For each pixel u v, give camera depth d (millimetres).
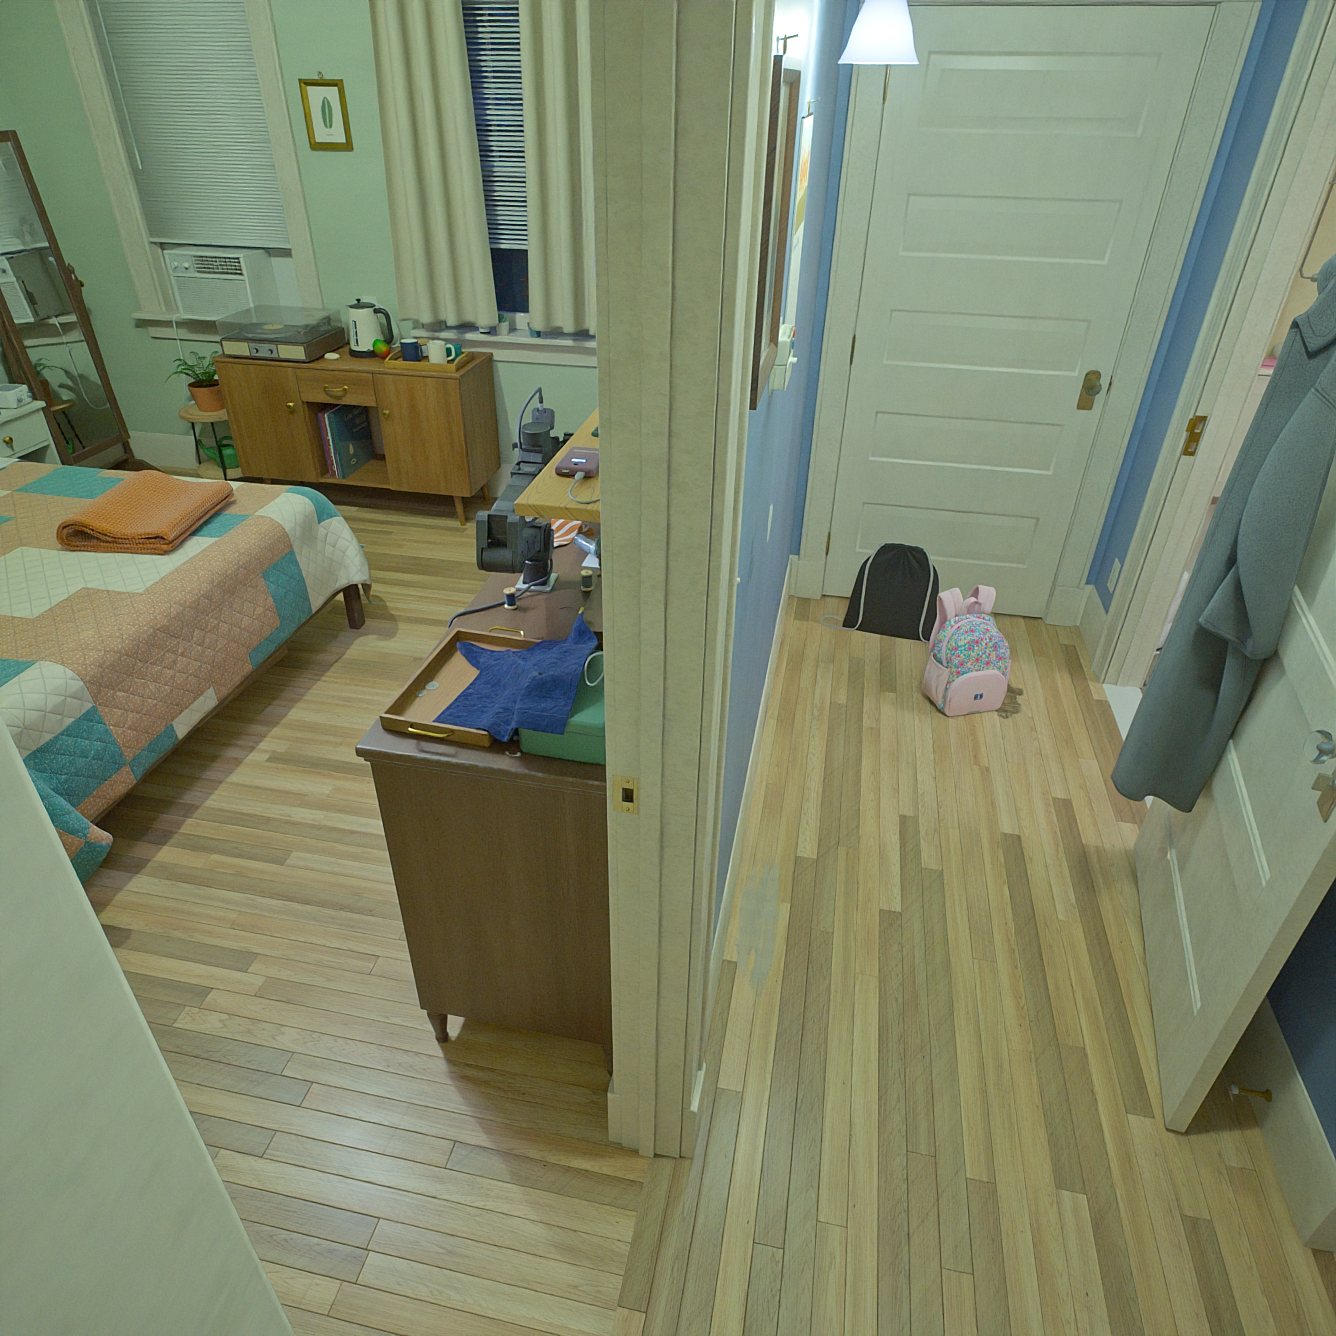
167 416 4915
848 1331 1596
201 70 3963
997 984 2214
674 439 1035
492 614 1972
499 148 3881
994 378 3262
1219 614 1841
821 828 2670
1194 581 1906
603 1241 1716
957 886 2483
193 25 3872
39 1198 159
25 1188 155
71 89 4099
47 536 2912
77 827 2174
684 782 1307
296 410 4242
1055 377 3219
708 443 1030
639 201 910
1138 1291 1654
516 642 1836
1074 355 3173
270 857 2548
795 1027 2108
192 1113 1918
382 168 4007
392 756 1569
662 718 1243
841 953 2288
